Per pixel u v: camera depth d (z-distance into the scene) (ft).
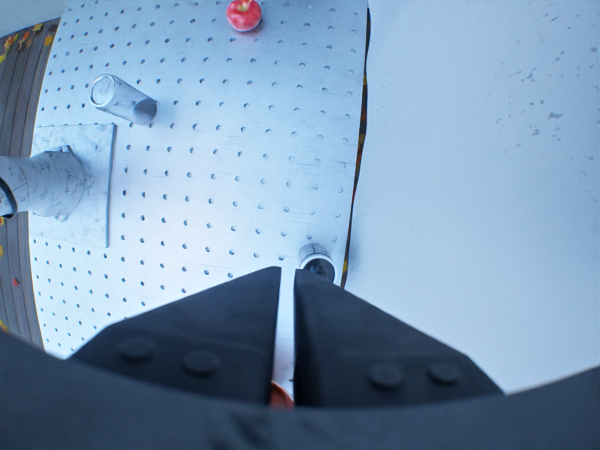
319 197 1.959
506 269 0.486
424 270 0.861
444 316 0.700
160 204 1.942
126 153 1.893
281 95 1.875
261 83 1.862
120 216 1.945
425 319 0.805
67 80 1.801
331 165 1.936
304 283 0.272
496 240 0.532
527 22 0.404
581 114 0.308
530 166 0.448
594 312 0.257
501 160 0.543
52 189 1.564
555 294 0.346
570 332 0.296
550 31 0.344
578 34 0.274
